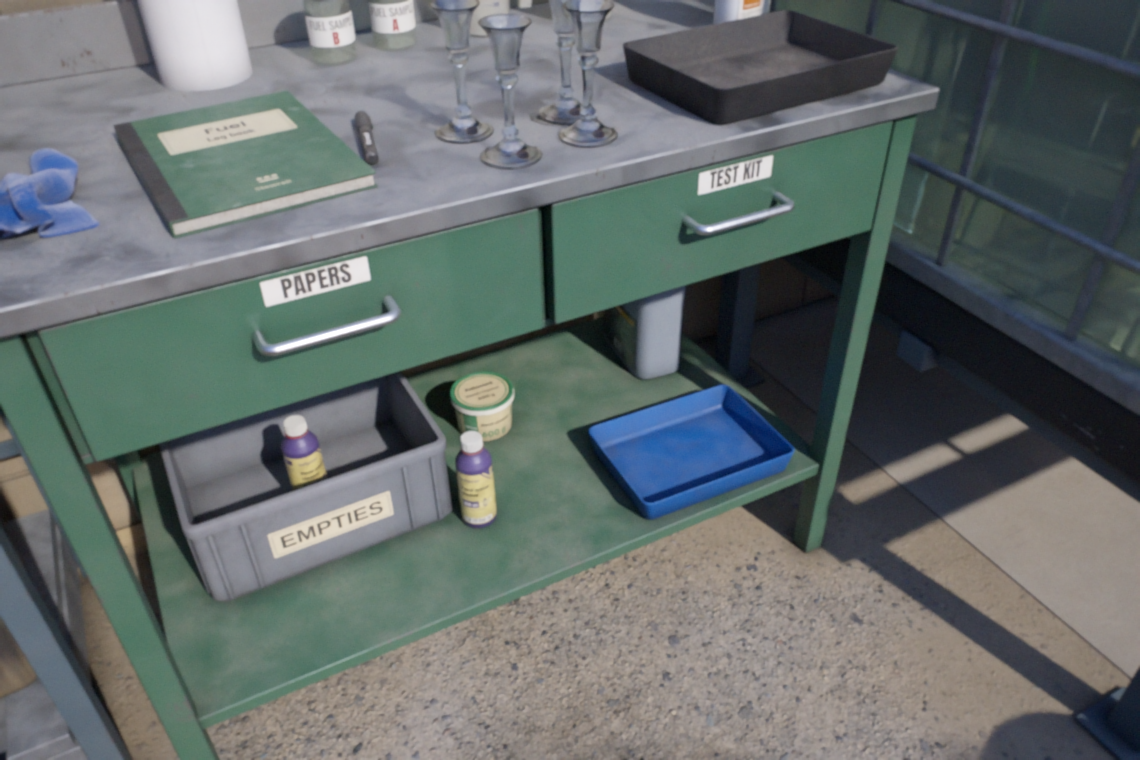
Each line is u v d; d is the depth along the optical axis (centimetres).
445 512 150.0
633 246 110.6
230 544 131.9
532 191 98.6
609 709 147.8
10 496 166.6
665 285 116.7
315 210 93.8
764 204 117.2
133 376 89.4
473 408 162.0
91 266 85.1
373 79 126.1
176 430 94.8
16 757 125.7
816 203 121.7
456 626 161.5
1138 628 158.9
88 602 167.2
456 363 187.1
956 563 171.4
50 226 91.1
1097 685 150.0
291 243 88.8
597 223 106.2
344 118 114.4
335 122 113.4
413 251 96.6
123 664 156.2
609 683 151.7
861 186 124.0
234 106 113.4
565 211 103.1
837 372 148.9
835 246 163.5
